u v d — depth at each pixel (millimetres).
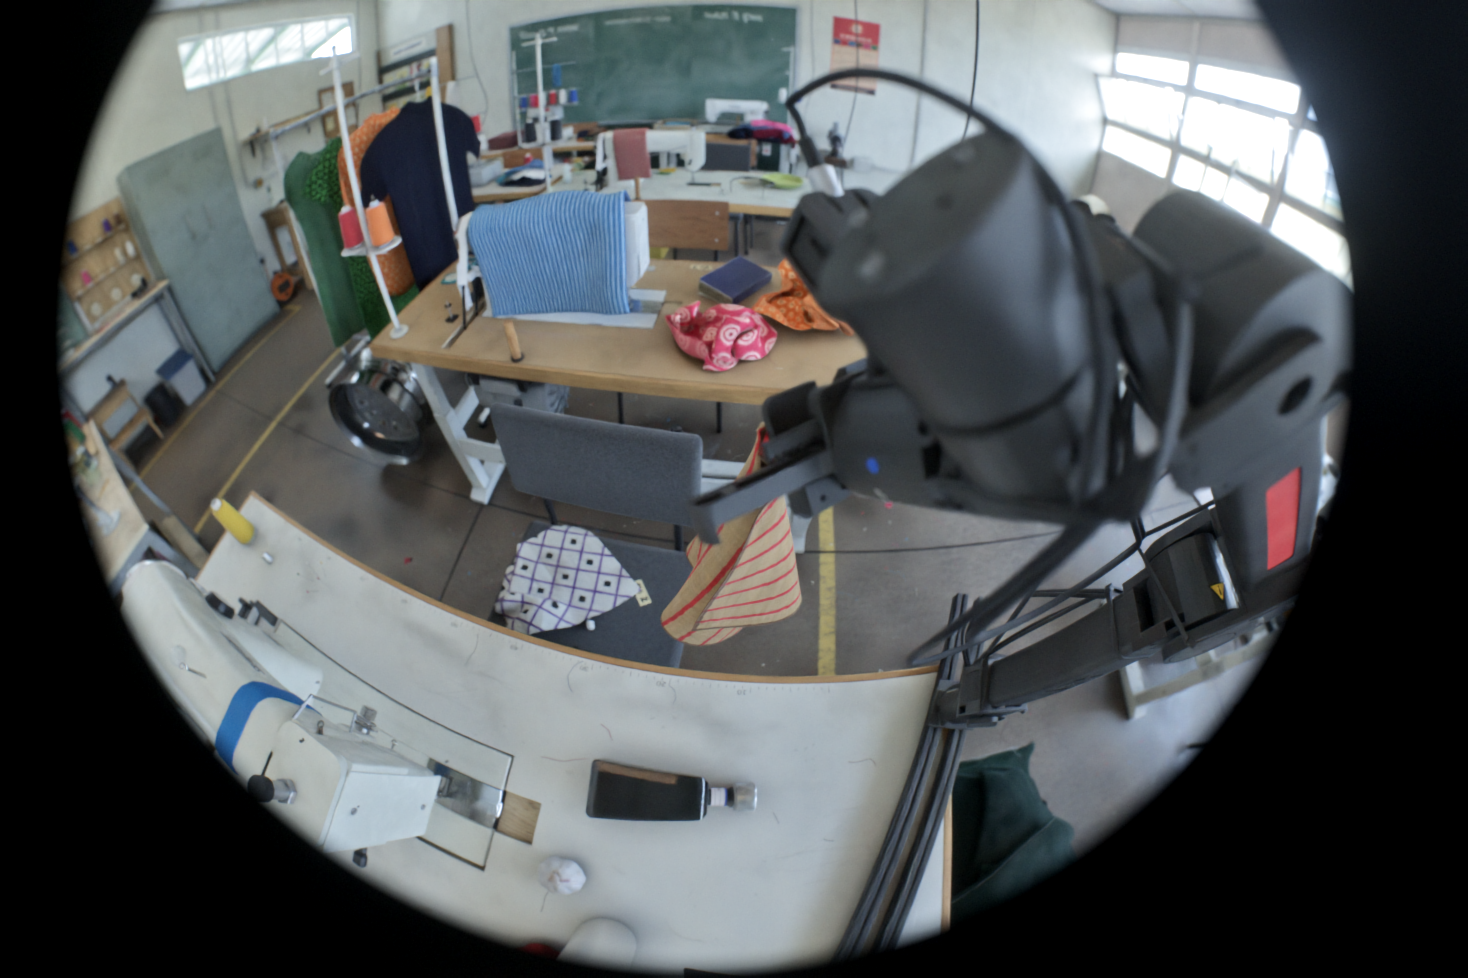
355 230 832
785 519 326
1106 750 453
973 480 98
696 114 3750
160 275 1299
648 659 666
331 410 1307
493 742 312
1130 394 105
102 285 844
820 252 157
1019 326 63
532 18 3223
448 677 374
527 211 949
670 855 213
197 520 929
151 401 1155
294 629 344
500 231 955
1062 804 376
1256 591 64
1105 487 62
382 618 419
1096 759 445
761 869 196
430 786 185
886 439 141
